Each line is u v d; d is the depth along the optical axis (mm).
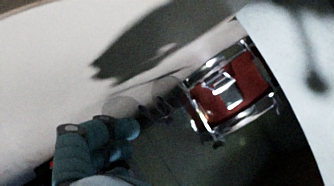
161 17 104
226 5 141
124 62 133
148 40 123
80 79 113
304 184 485
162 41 139
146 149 551
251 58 361
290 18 153
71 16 62
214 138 394
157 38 128
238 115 360
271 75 361
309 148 640
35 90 88
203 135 442
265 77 342
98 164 100
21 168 225
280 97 350
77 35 74
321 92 155
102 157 103
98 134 89
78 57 90
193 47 206
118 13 78
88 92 142
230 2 139
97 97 167
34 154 204
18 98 82
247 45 348
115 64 127
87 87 132
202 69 379
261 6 169
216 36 220
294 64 167
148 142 561
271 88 356
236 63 362
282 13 157
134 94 248
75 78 108
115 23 84
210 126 413
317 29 138
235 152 687
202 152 627
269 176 681
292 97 180
